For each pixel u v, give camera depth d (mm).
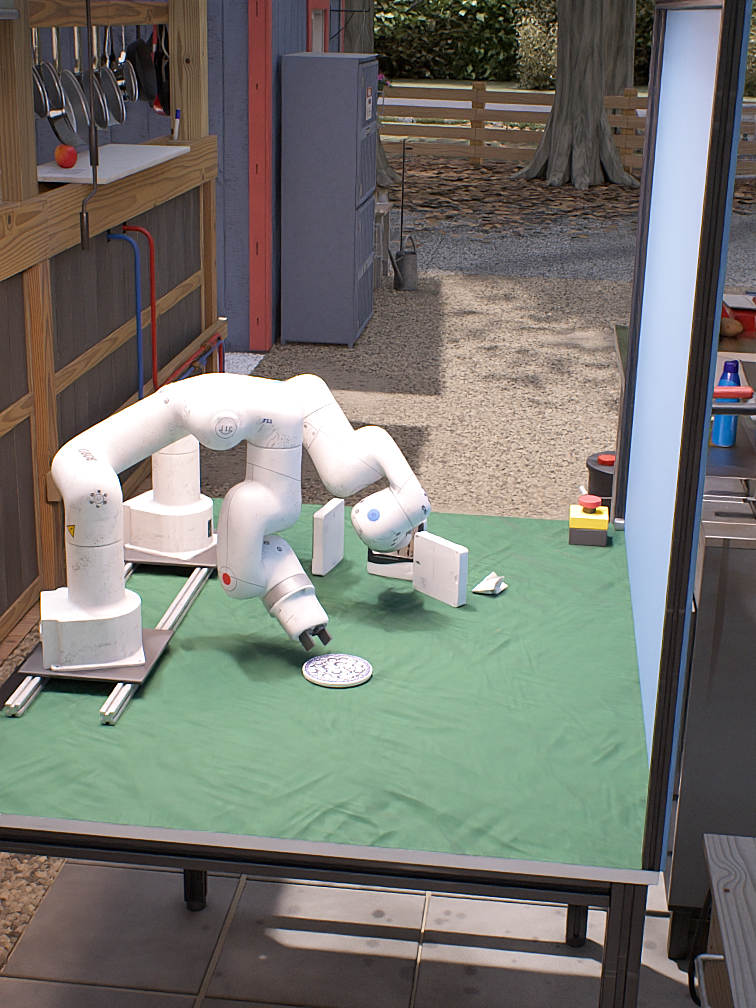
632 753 1916
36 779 1815
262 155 7751
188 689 2063
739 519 2783
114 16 5559
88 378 5082
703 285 1441
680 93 2064
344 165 7977
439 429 6744
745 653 2753
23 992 2845
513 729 1972
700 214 1662
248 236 7916
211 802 1773
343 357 8086
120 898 3152
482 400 7261
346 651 2198
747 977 2005
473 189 15372
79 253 4900
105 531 2025
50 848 1757
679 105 2068
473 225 12822
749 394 2877
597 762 1890
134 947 2989
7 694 2042
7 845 1763
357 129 7912
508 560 2579
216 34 7601
